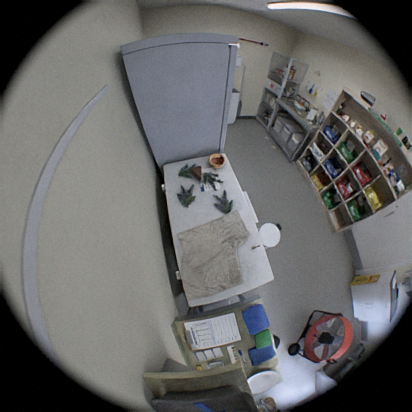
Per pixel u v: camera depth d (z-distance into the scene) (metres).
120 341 0.159
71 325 0.077
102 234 0.301
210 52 0.481
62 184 0.179
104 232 0.313
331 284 1.242
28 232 0.072
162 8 0.607
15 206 0.057
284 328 1.026
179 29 1.026
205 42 0.423
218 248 0.792
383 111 0.492
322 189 1.940
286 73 1.530
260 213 1.835
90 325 0.117
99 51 0.221
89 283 0.183
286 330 1.004
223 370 0.150
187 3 0.582
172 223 0.871
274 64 1.763
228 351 0.437
